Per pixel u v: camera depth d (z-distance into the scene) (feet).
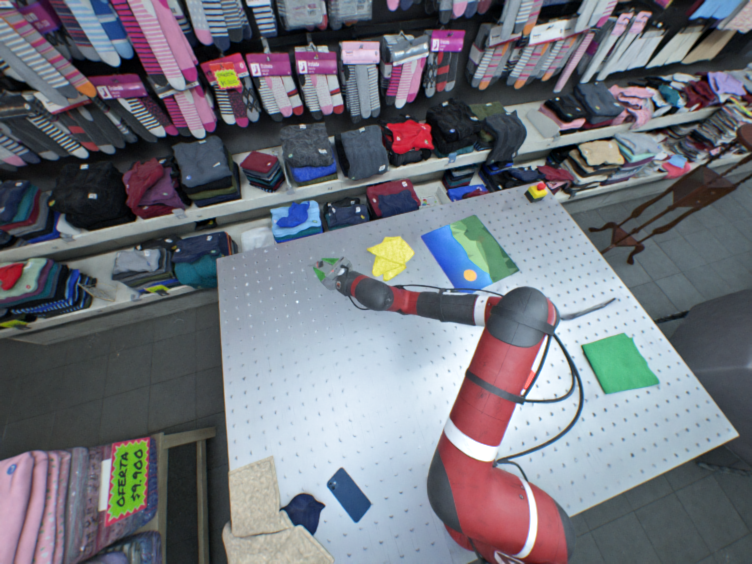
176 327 5.806
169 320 5.874
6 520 1.953
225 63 3.522
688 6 5.101
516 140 4.888
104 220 4.251
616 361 3.071
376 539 2.390
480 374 1.535
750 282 6.426
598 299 3.454
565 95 5.761
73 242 4.275
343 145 4.472
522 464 2.651
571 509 2.492
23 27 2.584
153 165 4.188
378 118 5.496
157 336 5.713
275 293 3.453
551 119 5.347
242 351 3.122
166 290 4.855
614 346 3.143
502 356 1.478
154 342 5.657
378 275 3.566
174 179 4.467
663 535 4.304
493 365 1.496
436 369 3.053
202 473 4.319
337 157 5.291
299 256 3.702
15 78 3.044
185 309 5.960
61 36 2.999
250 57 3.593
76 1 2.685
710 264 6.645
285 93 4.078
